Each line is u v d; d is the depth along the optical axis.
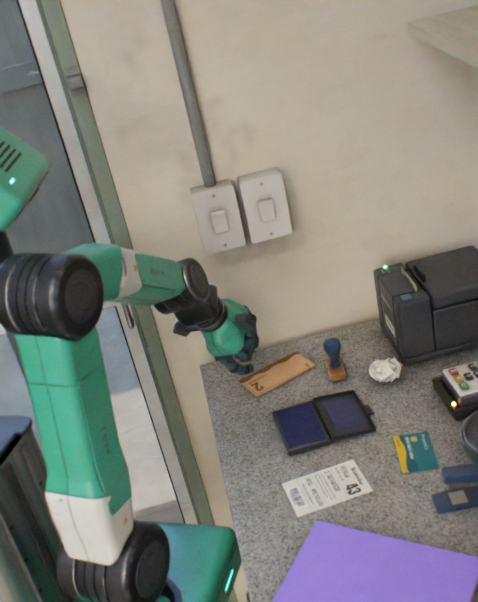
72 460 0.980
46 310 0.892
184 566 1.203
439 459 1.195
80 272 0.923
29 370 0.955
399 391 1.353
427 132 1.440
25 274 0.908
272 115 1.382
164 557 1.100
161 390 1.605
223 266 1.502
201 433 1.675
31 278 0.902
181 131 1.371
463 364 1.313
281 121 1.389
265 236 1.437
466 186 1.502
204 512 1.772
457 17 1.241
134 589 1.037
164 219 1.441
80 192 1.525
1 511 1.032
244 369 1.382
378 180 1.469
